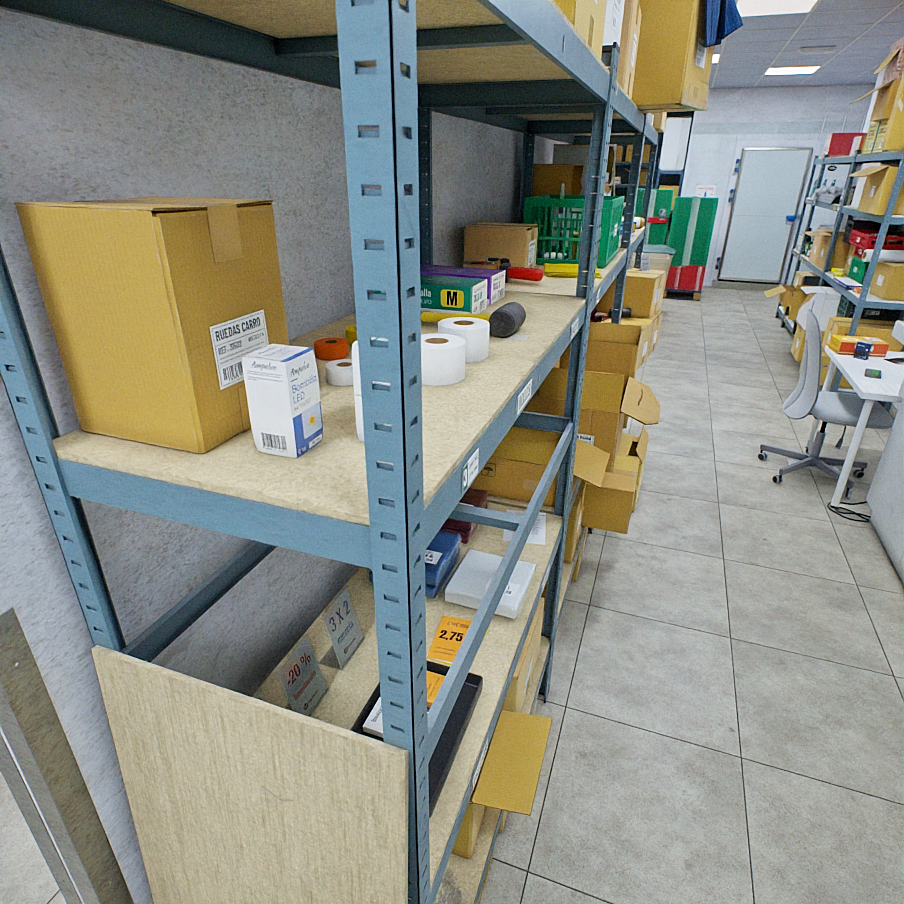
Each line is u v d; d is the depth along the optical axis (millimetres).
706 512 3411
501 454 1897
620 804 1832
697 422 4637
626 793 1865
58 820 880
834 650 2434
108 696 847
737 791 1875
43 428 673
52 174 716
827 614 2632
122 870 1010
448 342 919
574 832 1753
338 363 927
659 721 2110
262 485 622
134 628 951
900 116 4135
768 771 1938
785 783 1901
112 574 893
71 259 626
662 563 2962
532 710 1852
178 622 978
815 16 4871
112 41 761
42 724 819
